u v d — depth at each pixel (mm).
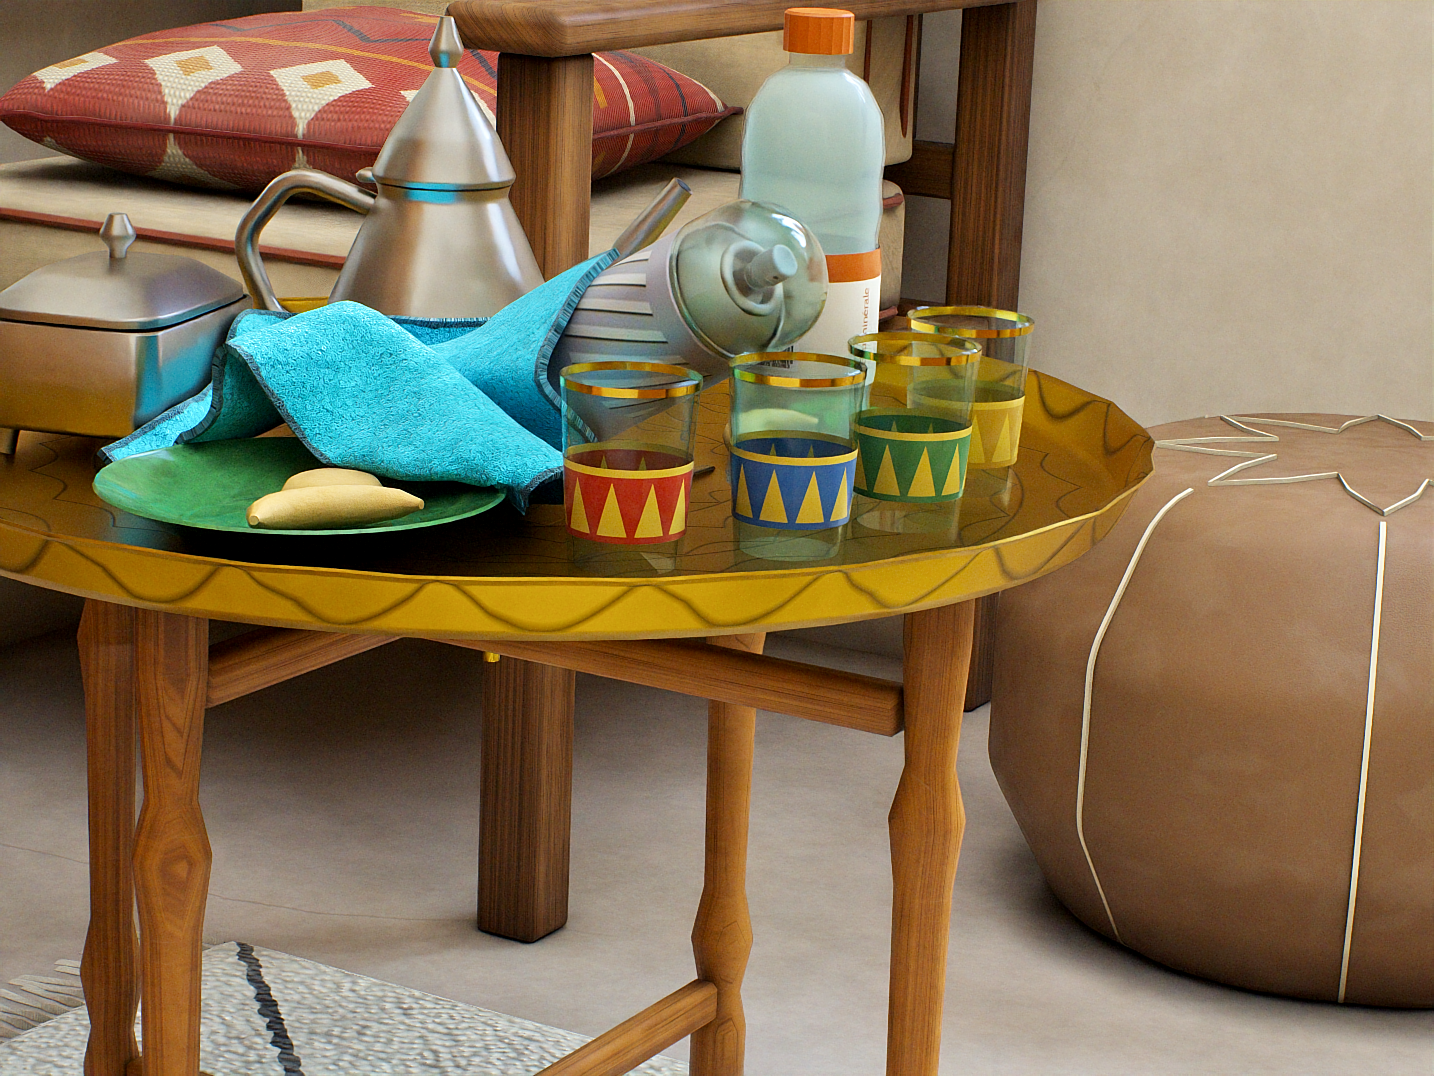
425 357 1393
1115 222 2538
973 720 2550
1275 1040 1947
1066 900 2106
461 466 1357
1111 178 2532
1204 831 1955
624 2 1944
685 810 2312
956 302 2503
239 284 1530
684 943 2061
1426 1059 1929
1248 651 1931
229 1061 1832
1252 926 1971
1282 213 2467
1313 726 1912
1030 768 2060
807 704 1430
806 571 1236
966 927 2109
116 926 1669
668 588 1221
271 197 1589
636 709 2542
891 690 1409
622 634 1232
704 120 2416
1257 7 2446
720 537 1381
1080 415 1583
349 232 2119
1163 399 2545
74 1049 1839
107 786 1648
